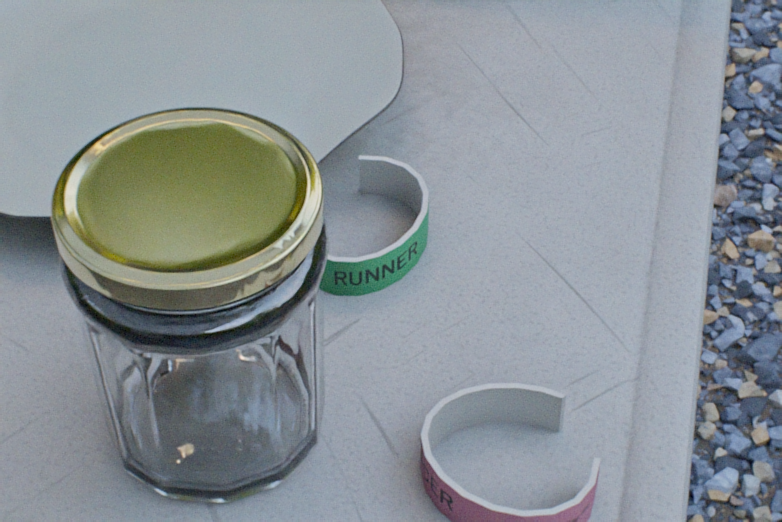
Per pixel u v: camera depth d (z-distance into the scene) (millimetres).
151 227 480
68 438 568
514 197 657
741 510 1459
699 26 739
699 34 735
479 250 635
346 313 611
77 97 688
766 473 1485
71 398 581
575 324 606
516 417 570
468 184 663
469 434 568
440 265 629
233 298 470
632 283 621
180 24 726
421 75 715
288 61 701
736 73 1918
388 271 615
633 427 571
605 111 696
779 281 1664
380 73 680
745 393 1553
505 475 555
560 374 588
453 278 624
